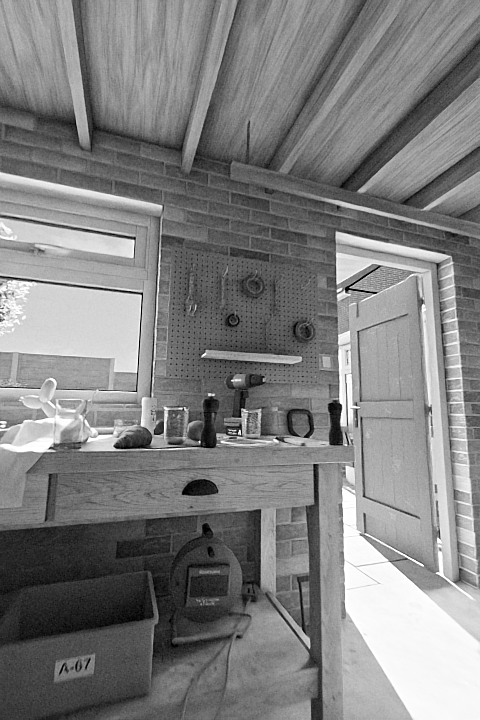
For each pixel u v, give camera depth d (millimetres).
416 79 1308
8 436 842
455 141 1602
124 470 841
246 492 987
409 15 1098
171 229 1619
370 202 1554
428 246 2152
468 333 2157
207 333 1581
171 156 1670
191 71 1292
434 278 2285
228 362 1595
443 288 2252
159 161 1650
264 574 1431
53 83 1349
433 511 2139
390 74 1291
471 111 1442
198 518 1484
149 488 905
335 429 1071
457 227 1717
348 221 1970
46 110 1472
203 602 1107
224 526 1513
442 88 1309
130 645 883
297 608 1570
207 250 1664
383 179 1872
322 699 967
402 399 2442
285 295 1741
